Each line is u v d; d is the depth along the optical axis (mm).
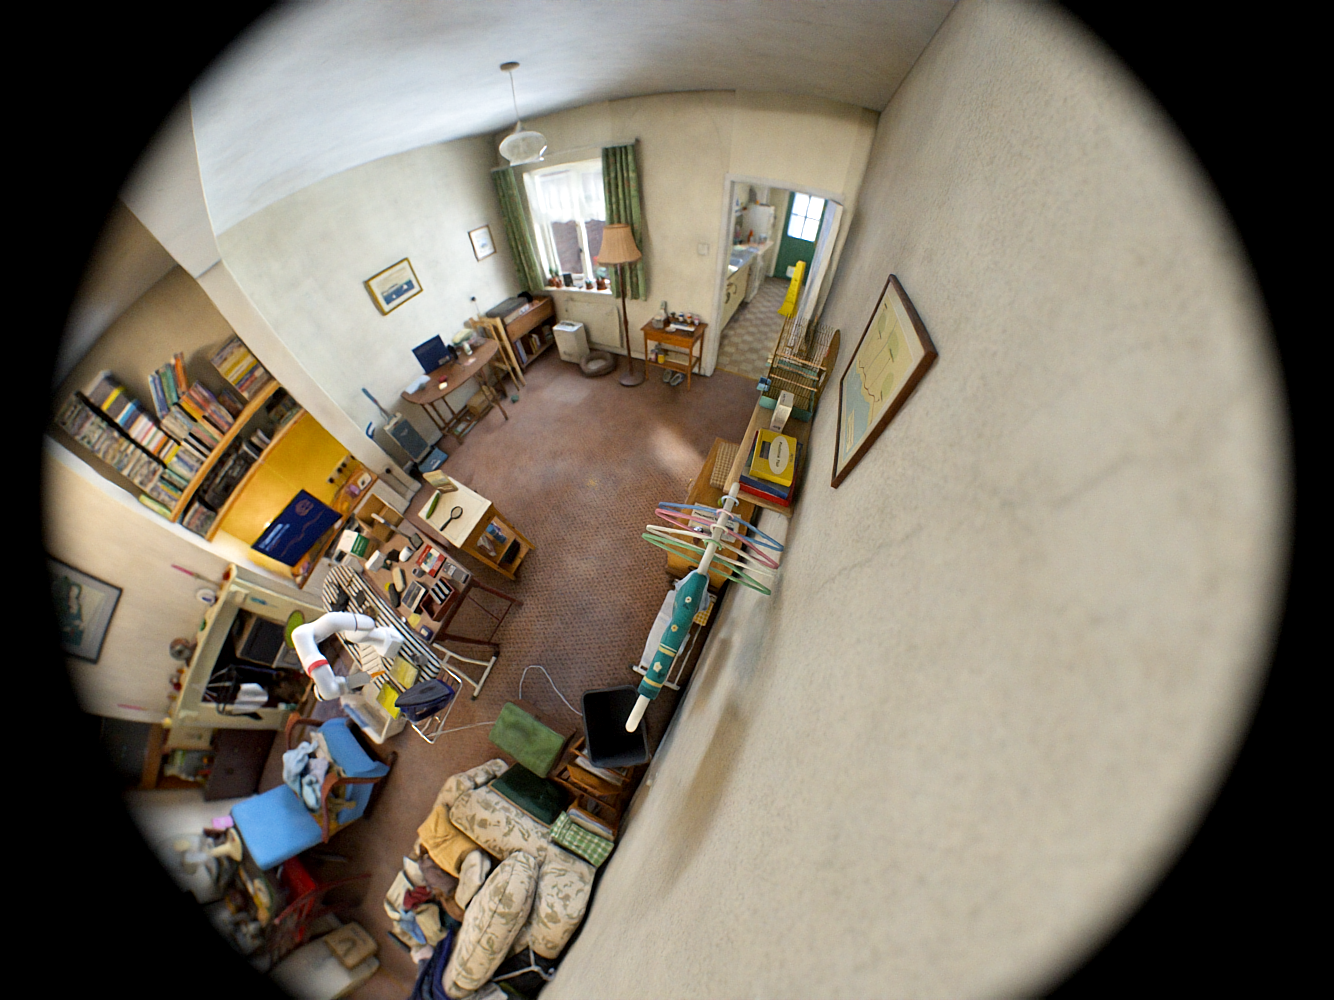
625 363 3381
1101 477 69
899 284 450
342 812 683
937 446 262
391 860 720
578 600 1945
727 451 1942
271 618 1047
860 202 1150
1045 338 113
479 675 1621
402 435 2125
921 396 322
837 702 266
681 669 1587
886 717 183
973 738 96
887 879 74
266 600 1010
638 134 1384
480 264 2308
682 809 515
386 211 1212
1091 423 77
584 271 2808
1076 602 70
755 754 379
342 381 1574
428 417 2571
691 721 1029
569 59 522
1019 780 54
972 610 149
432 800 1084
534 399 3059
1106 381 64
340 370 1523
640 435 2745
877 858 93
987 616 133
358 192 929
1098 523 67
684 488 2436
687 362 2954
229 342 589
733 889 180
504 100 809
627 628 1853
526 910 427
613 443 2694
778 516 1191
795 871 141
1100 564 61
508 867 575
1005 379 162
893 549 297
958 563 183
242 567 846
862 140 938
